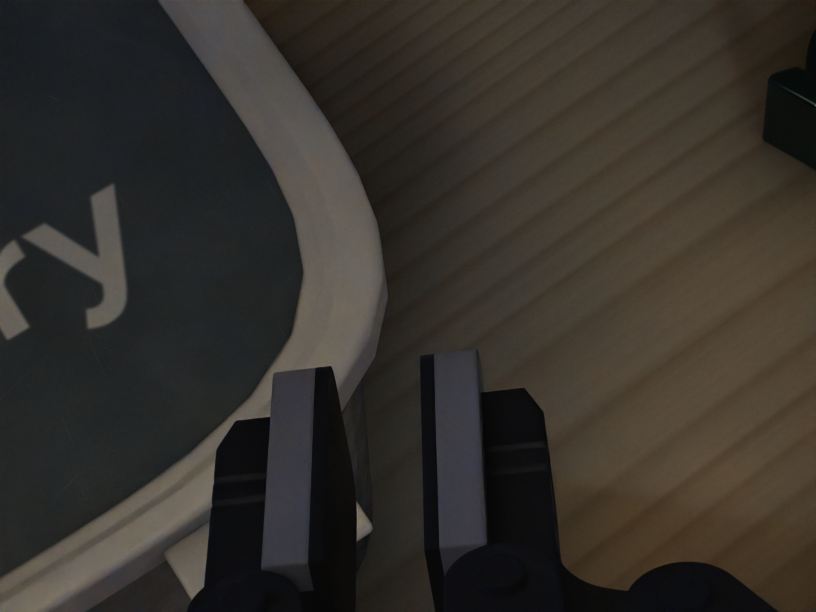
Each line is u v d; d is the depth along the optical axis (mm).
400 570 487
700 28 536
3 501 377
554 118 529
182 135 403
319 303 388
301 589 254
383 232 520
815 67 515
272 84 404
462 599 243
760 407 495
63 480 378
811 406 495
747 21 535
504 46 538
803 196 516
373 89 536
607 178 521
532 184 522
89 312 390
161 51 410
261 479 271
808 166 519
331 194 394
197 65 409
